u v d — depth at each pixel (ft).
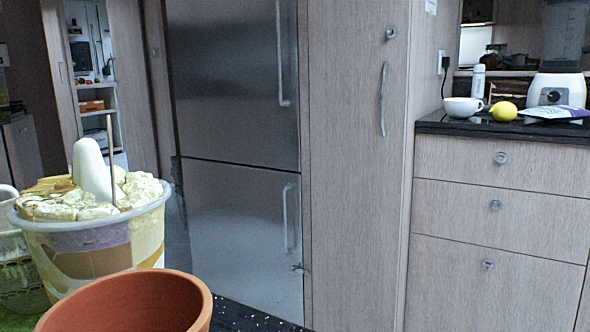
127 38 11.545
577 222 3.481
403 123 3.760
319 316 4.900
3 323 0.965
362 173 4.117
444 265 4.251
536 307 3.840
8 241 0.878
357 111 3.982
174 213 9.816
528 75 4.957
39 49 8.200
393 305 4.295
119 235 0.721
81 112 15.362
